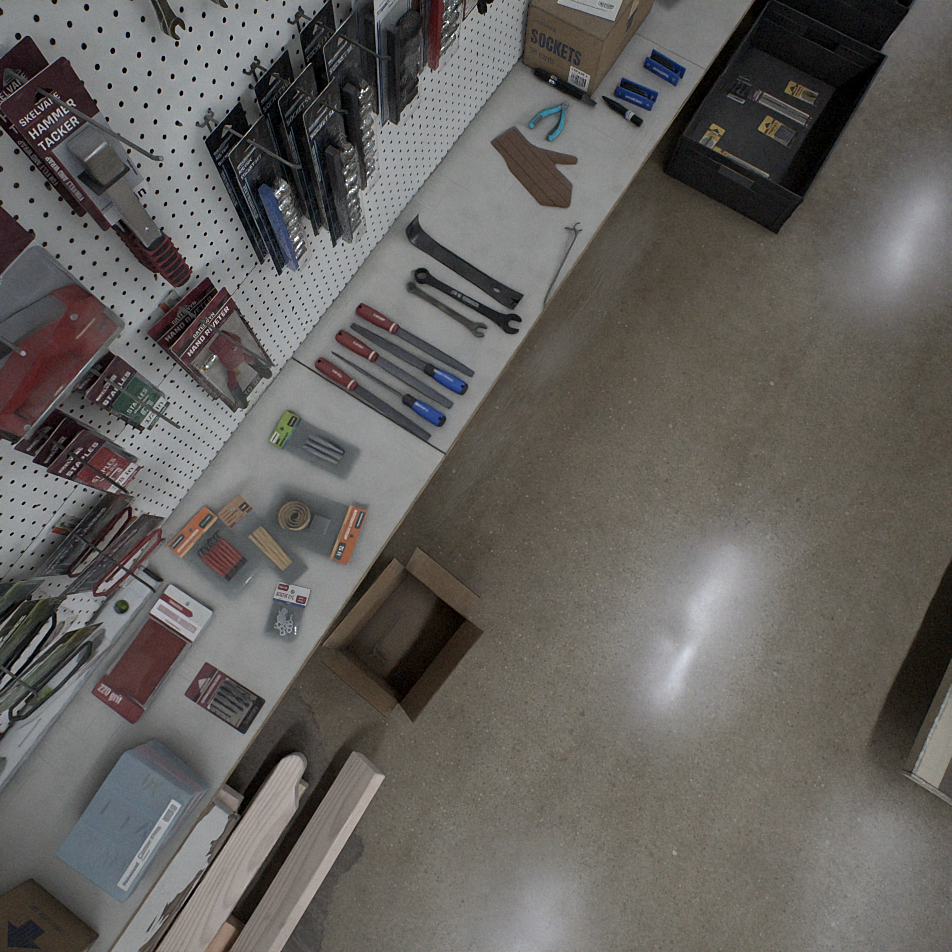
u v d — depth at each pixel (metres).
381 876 1.474
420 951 1.441
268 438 1.427
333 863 1.479
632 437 1.724
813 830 1.511
